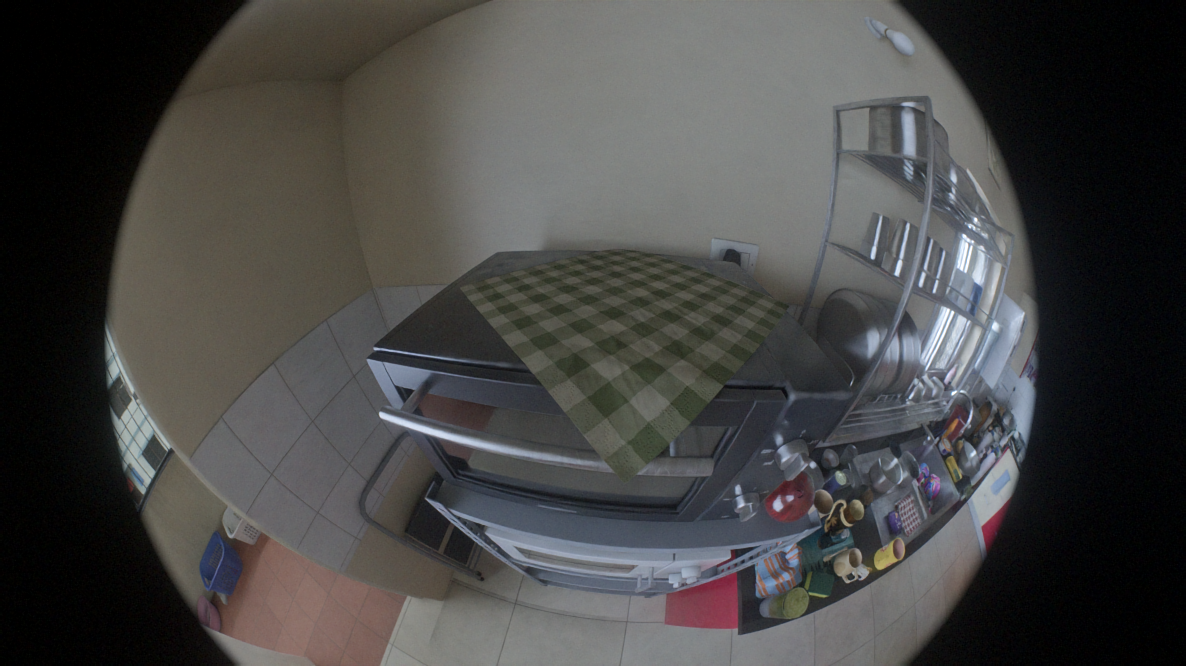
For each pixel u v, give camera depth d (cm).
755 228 42.4
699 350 18.7
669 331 21.1
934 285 15.2
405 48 28.3
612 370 17.3
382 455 72.2
